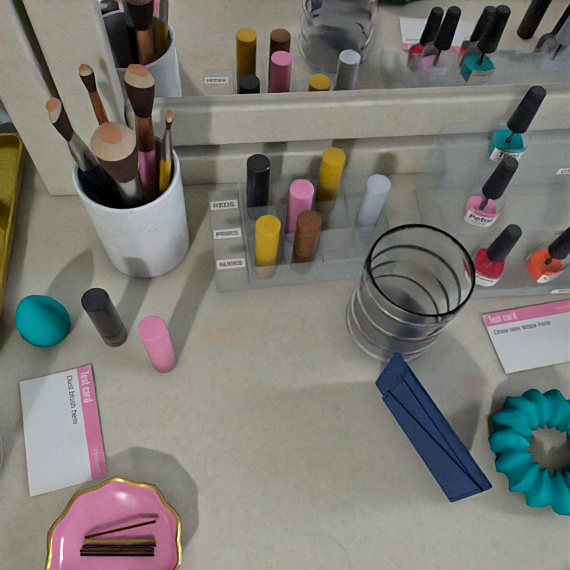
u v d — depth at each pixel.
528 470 0.413
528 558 0.410
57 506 0.409
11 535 0.399
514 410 0.436
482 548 0.412
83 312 0.479
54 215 0.521
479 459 0.441
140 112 0.396
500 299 0.507
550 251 0.479
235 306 0.489
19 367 0.454
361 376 0.466
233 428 0.441
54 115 0.360
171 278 0.498
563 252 0.470
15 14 0.365
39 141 0.463
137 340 0.470
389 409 0.454
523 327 0.494
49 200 0.528
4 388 0.446
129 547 0.393
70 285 0.490
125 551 0.391
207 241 0.518
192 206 0.534
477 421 0.454
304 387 0.459
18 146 0.544
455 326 0.492
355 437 0.443
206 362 0.465
